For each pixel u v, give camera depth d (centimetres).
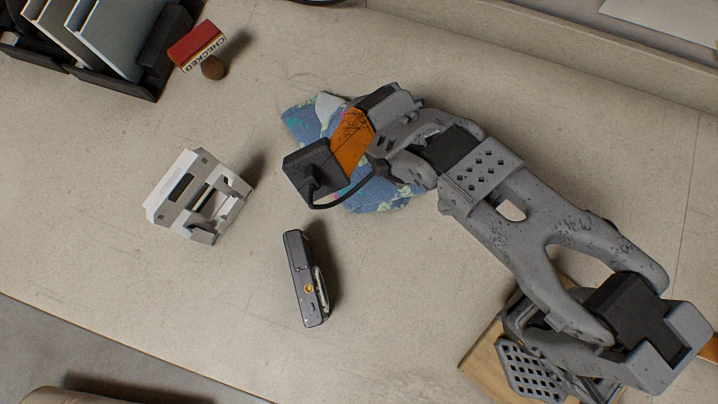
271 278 47.5
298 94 52.2
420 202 49.3
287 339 46.1
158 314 46.7
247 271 47.7
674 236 48.2
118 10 44.1
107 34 43.7
